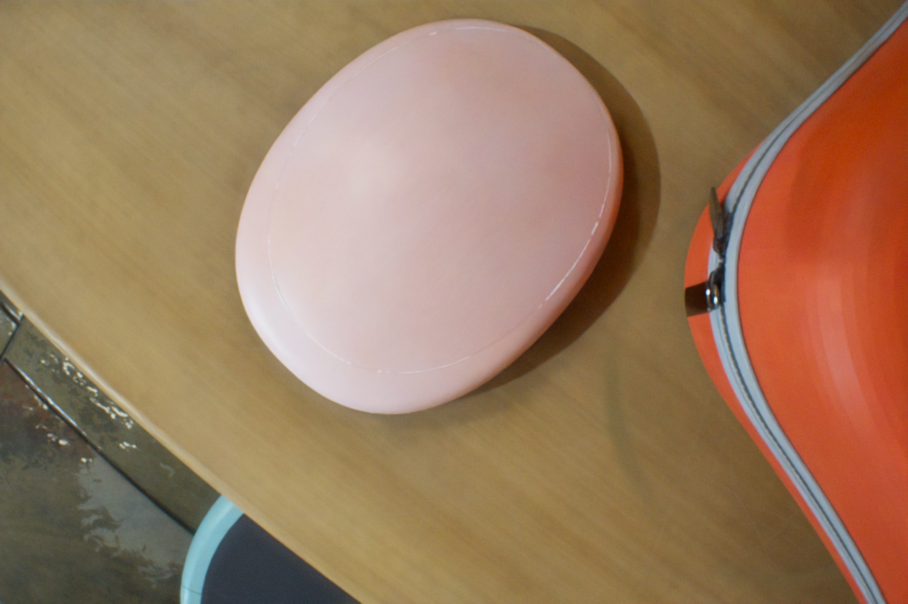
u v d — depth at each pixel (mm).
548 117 158
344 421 179
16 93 178
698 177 175
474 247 153
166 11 176
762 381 124
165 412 180
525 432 178
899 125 96
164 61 177
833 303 98
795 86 173
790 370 111
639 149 175
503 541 179
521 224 155
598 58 174
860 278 96
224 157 178
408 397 165
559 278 160
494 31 163
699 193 175
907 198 94
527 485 179
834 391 101
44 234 180
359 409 170
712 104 174
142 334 180
